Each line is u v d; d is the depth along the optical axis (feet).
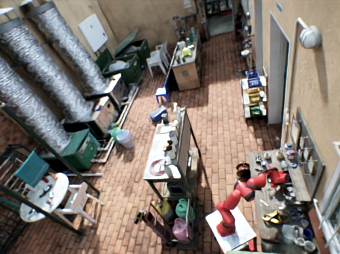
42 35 17.329
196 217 10.124
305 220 6.286
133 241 10.396
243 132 13.140
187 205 9.477
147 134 16.082
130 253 10.020
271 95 11.404
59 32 16.401
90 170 15.248
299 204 6.652
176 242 9.709
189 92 18.361
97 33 22.706
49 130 14.339
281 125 12.567
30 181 9.164
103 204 12.625
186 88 18.718
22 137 14.750
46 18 15.601
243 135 12.969
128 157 14.917
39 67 14.263
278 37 9.184
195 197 11.029
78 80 20.815
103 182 13.956
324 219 4.974
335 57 3.713
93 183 14.192
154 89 20.771
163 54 22.947
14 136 14.234
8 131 13.893
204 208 10.440
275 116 12.419
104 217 11.954
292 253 5.822
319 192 5.359
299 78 5.857
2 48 13.289
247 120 13.763
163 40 26.538
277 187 7.263
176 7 23.512
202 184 11.450
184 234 8.700
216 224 7.496
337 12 3.459
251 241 8.176
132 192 12.593
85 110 17.278
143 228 10.719
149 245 10.002
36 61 14.045
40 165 9.700
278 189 7.203
